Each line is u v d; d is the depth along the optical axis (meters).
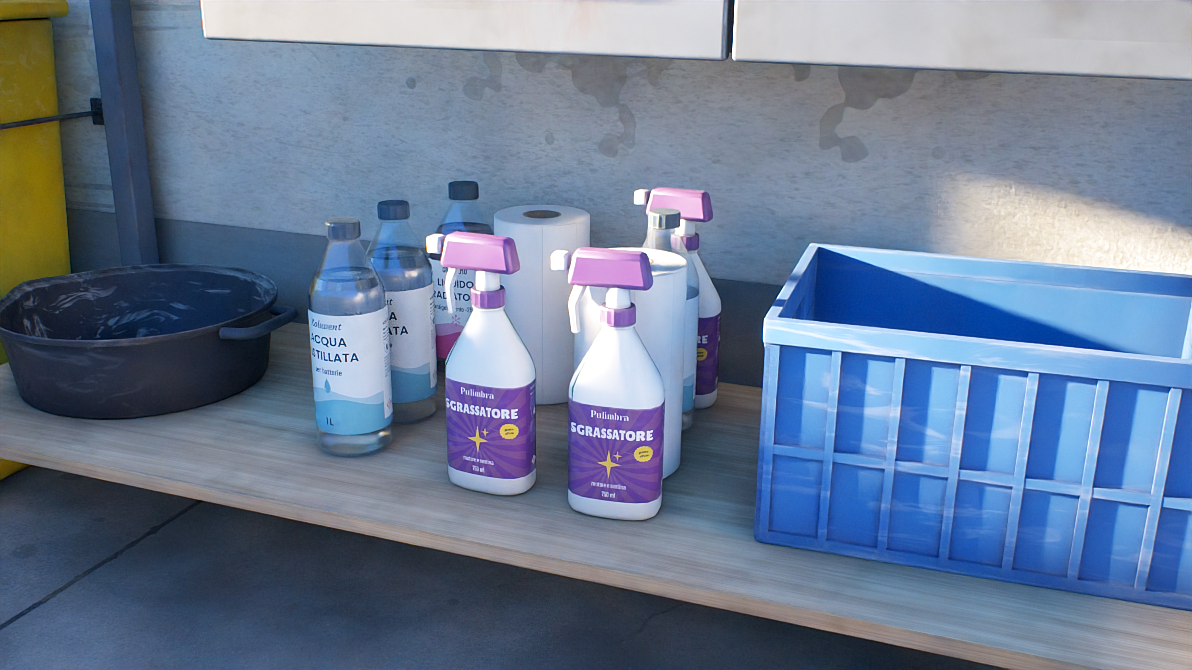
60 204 1.726
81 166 1.803
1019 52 0.744
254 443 1.276
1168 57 0.714
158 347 1.310
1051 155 1.290
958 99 1.308
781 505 1.058
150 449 1.257
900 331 0.974
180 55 1.675
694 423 1.344
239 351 1.393
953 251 1.359
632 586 1.020
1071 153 1.282
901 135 1.342
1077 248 1.308
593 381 1.073
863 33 0.775
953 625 0.942
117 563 1.479
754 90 1.389
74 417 1.341
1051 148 1.288
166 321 1.607
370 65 1.567
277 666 1.270
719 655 1.298
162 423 1.327
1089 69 0.732
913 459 1.006
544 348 1.370
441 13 0.882
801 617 0.968
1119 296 1.180
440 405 1.389
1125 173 1.268
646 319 1.131
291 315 1.396
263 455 1.246
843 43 0.782
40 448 1.257
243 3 0.943
